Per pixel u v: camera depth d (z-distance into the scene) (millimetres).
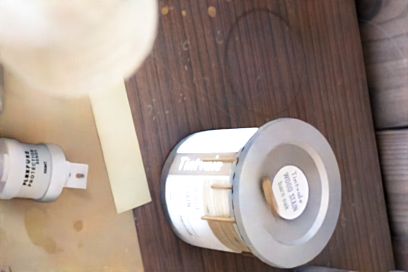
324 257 493
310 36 491
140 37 78
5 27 59
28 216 351
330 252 497
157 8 406
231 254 437
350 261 511
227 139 378
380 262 534
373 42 535
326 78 500
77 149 369
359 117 523
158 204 402
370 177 529
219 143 379
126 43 72
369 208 527
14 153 318
